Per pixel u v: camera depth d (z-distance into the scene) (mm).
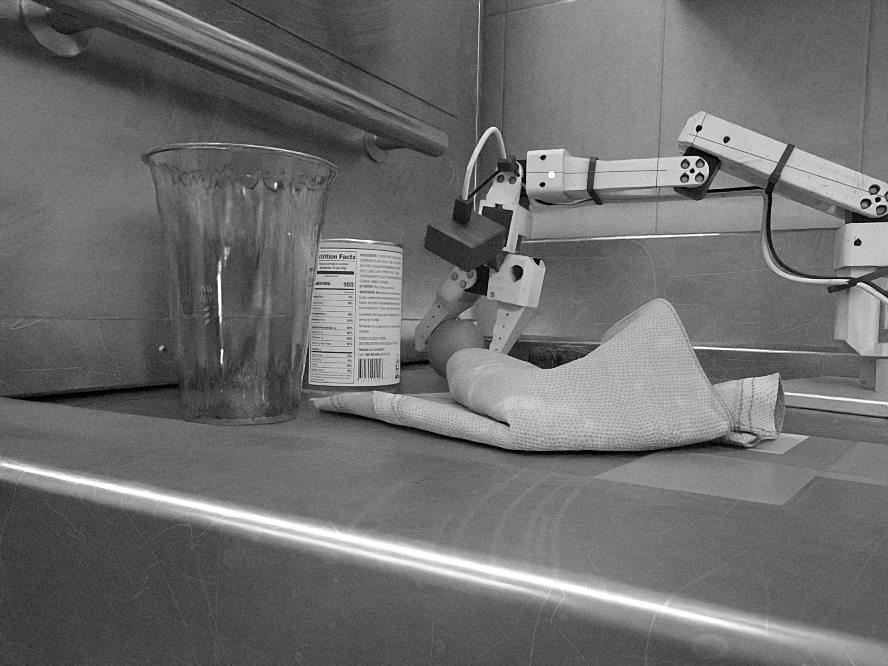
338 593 139
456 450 297
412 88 730
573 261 870
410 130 624
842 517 160
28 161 405
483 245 511
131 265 462
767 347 684
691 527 148
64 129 422
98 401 423
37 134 409
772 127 782
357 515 151
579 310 868
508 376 325
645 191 568
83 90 431
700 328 799
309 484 176
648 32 845
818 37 760
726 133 509
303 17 588
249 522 152
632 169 532
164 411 388
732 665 104
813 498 229
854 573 125
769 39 782
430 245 524
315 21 601
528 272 567
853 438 355
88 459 200
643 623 111
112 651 173
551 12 903
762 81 786
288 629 146
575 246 869
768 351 656
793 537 144
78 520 179
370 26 666
